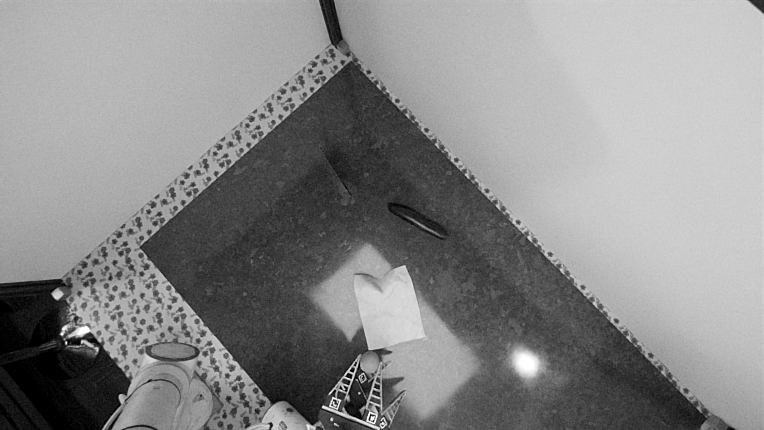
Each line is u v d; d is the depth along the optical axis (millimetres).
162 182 993
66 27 534
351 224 1002
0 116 561
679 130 396
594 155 542
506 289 977
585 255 832
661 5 318
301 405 943
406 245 994
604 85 431
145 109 757
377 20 781
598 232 705
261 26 816
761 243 422
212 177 1024
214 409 936
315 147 1030
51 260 906
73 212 834
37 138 633
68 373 1741
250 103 1009
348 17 895
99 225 937
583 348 956
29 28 502
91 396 1744
